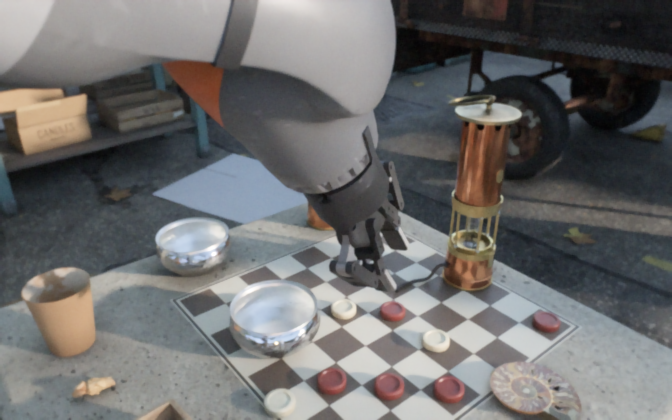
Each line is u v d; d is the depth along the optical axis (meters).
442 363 0.693
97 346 0.723
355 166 0.430
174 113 3.204
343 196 0.459
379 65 0.344
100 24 0.229
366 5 0.319
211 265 0.846
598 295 2.059
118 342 0.730
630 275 2.178
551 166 2.863
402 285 0.837
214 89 0.346
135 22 0.237
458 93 4.592
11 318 0.775
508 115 0.719
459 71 5.302
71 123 2.854
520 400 0.622
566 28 2.350
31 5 0.207
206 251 0.838
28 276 2.178
